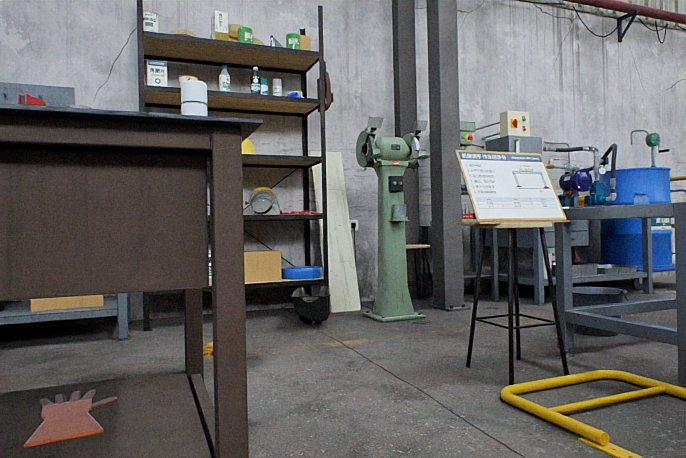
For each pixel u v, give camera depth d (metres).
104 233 0.819
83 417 1.118
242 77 3.714
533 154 2.154
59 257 0.795
